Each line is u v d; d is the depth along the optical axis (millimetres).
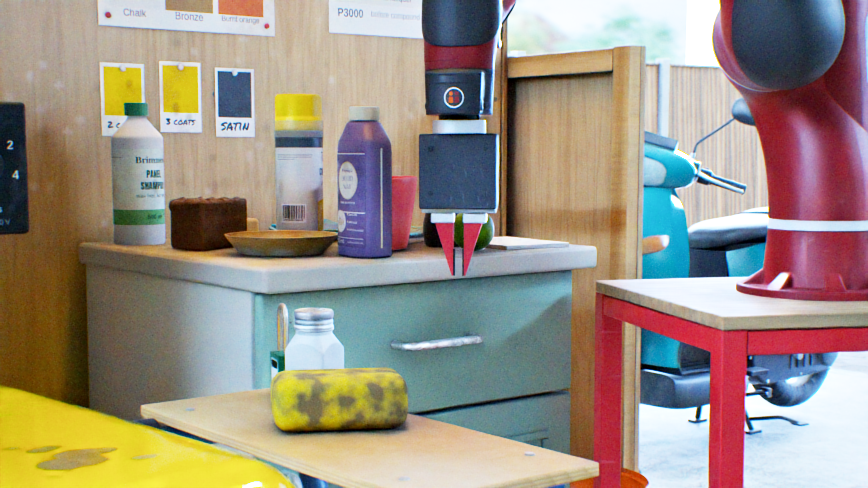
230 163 2061
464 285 1719
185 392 1689
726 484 1461
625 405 2223
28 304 1878
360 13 2190
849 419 5071
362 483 1030
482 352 1748
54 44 1873
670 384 4445
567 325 1842
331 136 2175
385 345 1647
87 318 1914
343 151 1634
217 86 2036
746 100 1674
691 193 13028
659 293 1667
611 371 1819
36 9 1854
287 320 1357
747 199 13564
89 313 1908
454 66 1519
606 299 1795
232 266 1552
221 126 2045
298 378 1195
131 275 1792
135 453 951
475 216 1563
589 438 2329
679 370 4443
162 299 1724
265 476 907
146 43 1959
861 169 1611
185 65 2000
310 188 1771
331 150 2177
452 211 1570
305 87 2136
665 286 1750
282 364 1357
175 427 1276
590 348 2313
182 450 959
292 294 1556
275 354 1367
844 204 1605
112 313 1847
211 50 2026
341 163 1640
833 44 1447
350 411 1195
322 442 1160
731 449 1458
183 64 1997
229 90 2049
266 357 1540
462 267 1579
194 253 1704
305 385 1189
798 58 1440
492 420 1768
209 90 2029
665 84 12601
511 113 2438
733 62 1515
